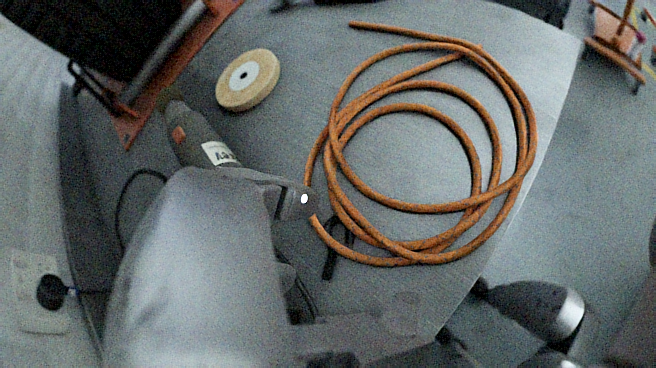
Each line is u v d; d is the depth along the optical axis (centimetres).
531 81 22.1
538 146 20.3
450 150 23.5
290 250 26.2
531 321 32.2
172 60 47.0
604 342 59.1
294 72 33.4
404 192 23.9
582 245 76.8
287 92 32.7
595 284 69.6
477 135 22.9
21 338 14.1
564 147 89.8
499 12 25.5
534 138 19.9
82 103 72.4
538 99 21.3
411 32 28.2
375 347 6.7
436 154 23.8
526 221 89.4
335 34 33.1
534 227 87.4
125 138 43.7
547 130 20.3
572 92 93.1
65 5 18.0
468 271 19.9
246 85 33.6
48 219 33.6
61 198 35.5
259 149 31.4
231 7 45.2
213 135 29.8
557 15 91.6
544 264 81.8
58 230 34.3
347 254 22.8
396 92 27.2
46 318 18.1
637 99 75.0
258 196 8.4
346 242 23.6
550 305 30.1
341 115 28.0
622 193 72.8
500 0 120.8
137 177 40.3
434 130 24.6
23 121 44.3
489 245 19.9
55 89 79.3
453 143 23.5
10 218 24.6
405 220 23.2
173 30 41.6
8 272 18.5
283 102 32.4
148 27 34.5
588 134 85.9
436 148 24.0
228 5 46.1
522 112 21.7
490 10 26.0
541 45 22.5
